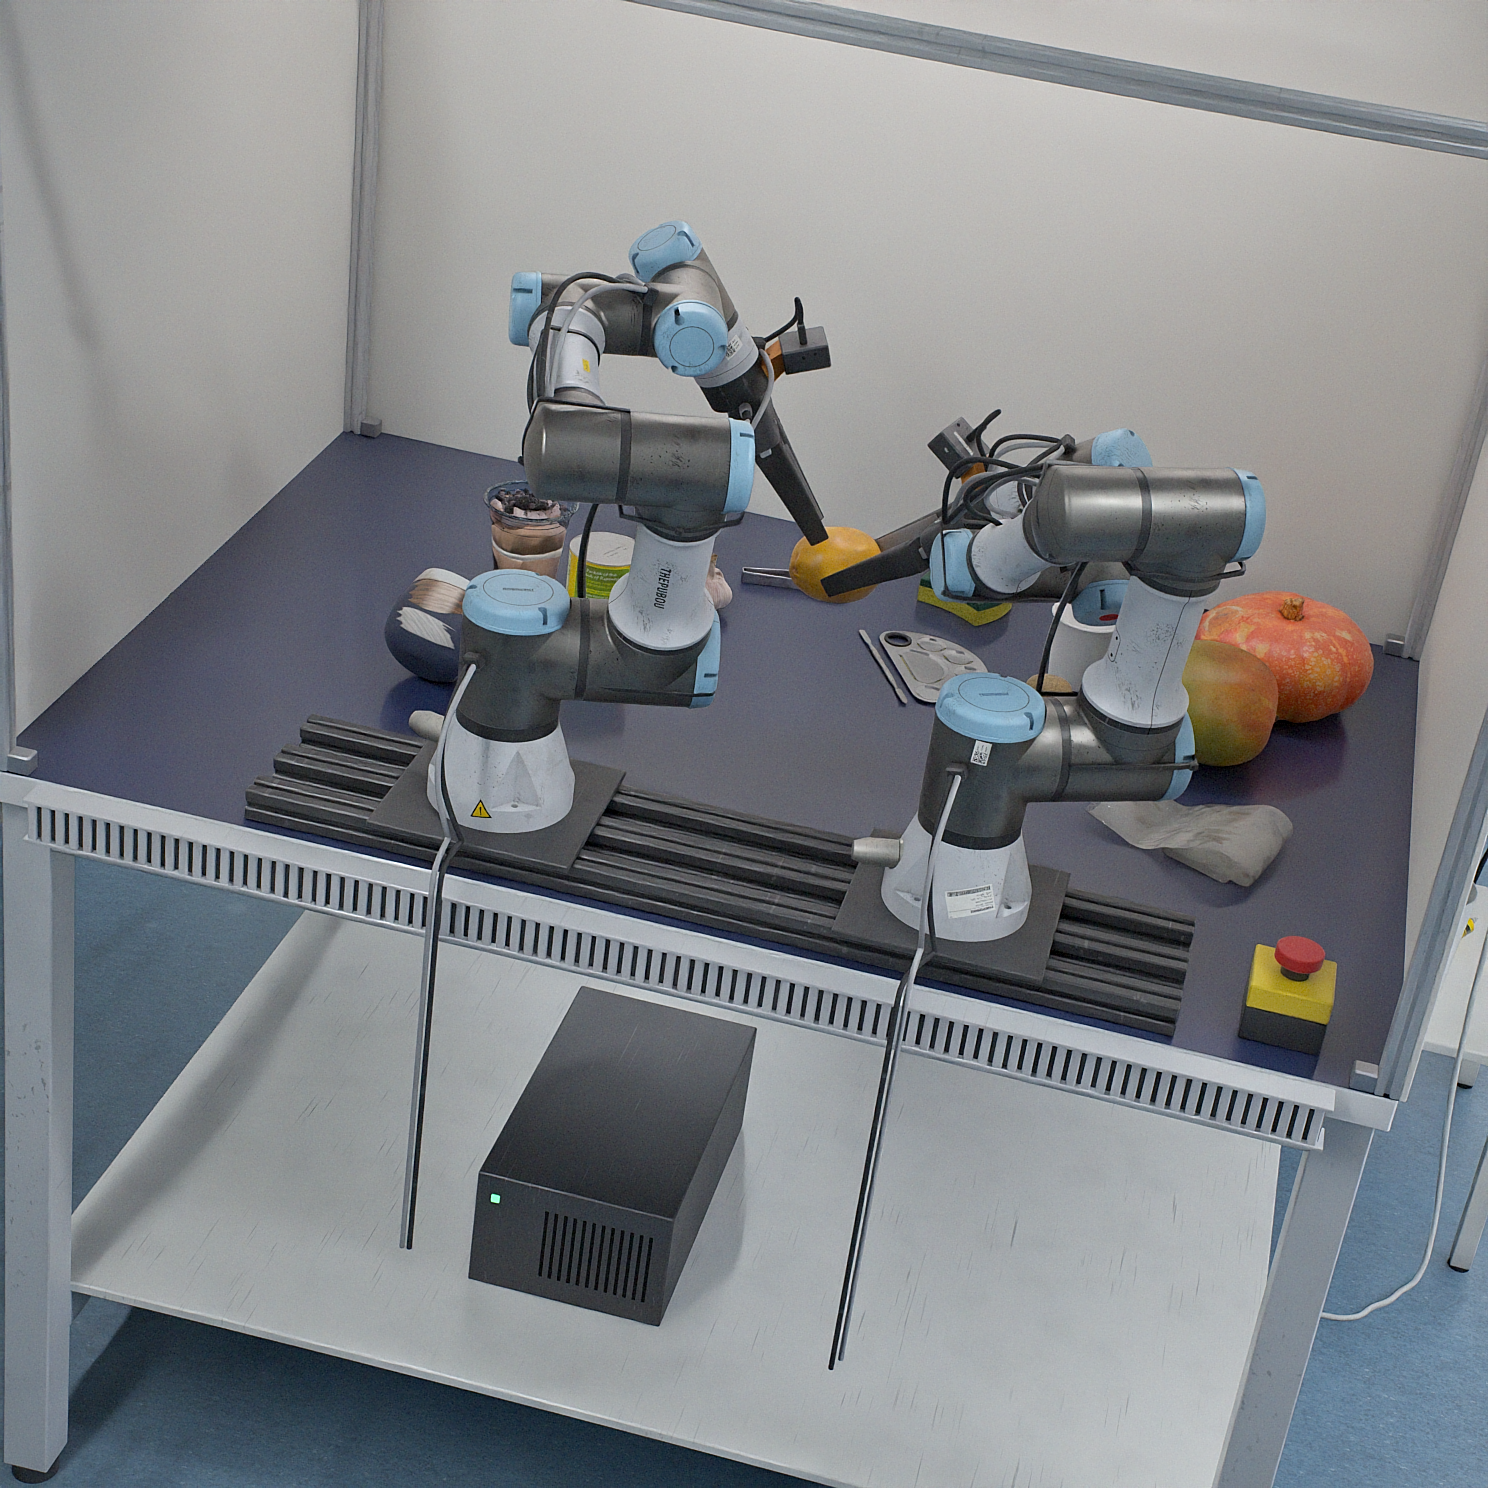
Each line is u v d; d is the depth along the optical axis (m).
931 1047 2.249
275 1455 2.867
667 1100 2.858
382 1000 3.193
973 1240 2.944
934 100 2.784
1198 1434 2.728
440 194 2.958
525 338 2.247
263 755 2.448
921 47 1.890
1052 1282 2.900
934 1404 2.714
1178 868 2.478
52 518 2.391
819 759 2.571
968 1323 2.825
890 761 2.585
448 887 2.301
